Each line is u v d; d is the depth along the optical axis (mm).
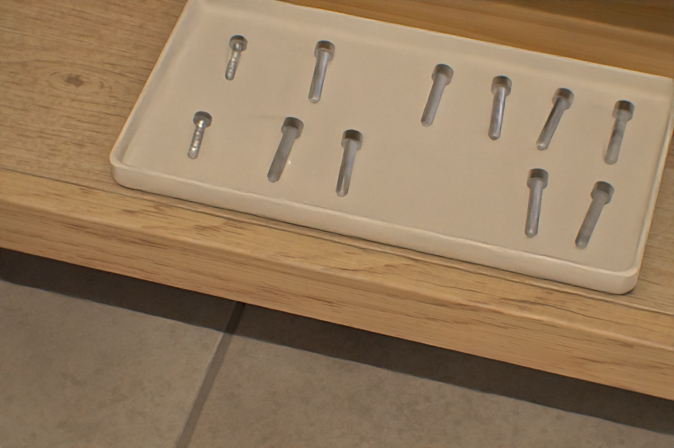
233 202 864
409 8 942
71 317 944
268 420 903
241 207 865
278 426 901
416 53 935
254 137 897
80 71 932
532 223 854
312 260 852
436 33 927
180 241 862
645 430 900
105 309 948
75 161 892
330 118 905
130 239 871
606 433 899
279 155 881
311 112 908
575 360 845
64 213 872
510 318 836
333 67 928
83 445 894
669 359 825
